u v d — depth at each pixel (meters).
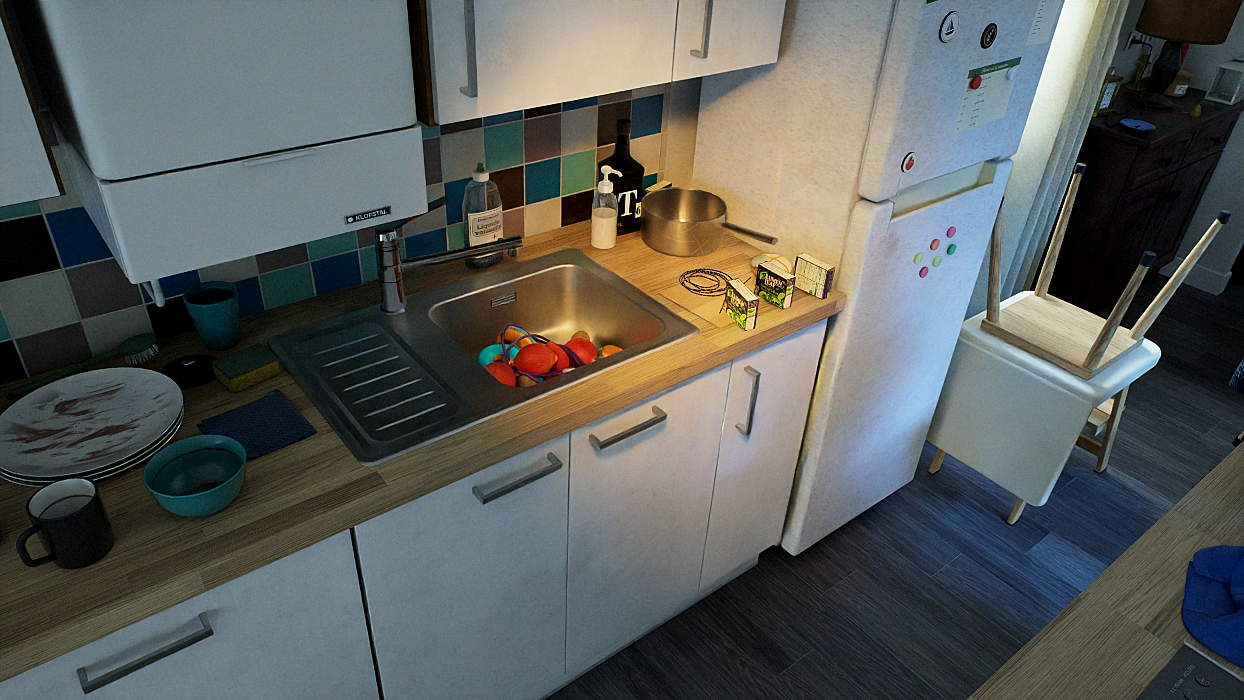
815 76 1.775
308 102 1.176
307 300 1.730
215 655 1.243
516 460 1.458
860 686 2.071
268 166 1.182
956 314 2.255
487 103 1.387
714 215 2.069
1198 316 3.702
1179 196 3.455
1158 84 3.359
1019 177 3.049
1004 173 2.051
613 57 1.502
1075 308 2.570
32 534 1.071
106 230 1.172
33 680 1.077
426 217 1.821
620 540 1.780
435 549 1.434
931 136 1.768
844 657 2.140
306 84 1.163
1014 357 2.394
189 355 1.530
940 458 2.712
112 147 1.052
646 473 1.725
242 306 1.655
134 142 1.064
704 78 2.033
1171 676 1.062
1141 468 2.817
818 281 1.817
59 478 1.228
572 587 1.749
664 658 2.112
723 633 2.184
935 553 2.453
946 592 2.333
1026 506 2.637
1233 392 3.219
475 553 1.505
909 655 2.154
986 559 2.442
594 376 1.553
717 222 1.949
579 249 1.977
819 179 1.852
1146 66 3.789
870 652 2.156
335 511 1.238
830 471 2.219
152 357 1.538
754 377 1.753
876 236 1.817
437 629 1.537
